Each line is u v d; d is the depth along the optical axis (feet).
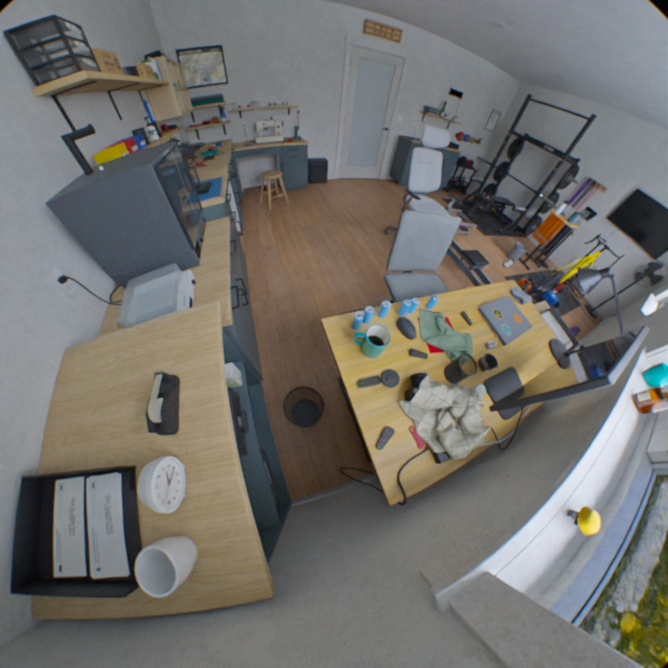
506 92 6.817
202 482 1.141
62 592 0.481
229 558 0.917
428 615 0.521
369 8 3.652
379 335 2.278
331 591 0.858
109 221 1.562
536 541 0.630
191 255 2.436
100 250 1.746
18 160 0.849
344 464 3.780
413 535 1.213
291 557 1.377
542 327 2.836
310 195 9.152
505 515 0.889
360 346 2.362
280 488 3.157
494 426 1.965
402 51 5.199
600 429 0.945
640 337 0.919
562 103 5.208
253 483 2.205
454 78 6.310
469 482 1.654
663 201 3.498
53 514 0.767
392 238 7.639
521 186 9.364
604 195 5.505
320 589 0.895
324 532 1.768
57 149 1.236
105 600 0.604
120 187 1.369
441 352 2.401
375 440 1.868
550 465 1.070
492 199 9.031
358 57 5.334
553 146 6.646
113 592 0.577
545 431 1.700
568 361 1.603
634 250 5.076
